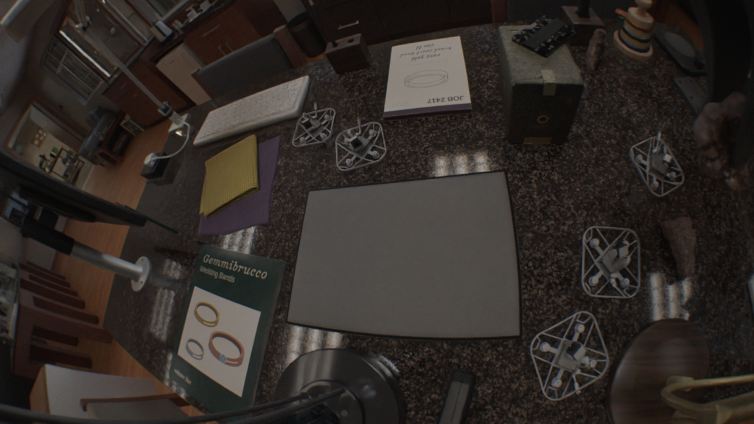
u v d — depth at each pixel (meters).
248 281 0.400
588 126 0.295
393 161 0.411
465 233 0.301
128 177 2.860
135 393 1.062
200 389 0.334
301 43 2.016
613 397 0.133
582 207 0.259
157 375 0.393
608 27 0.338
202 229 0.524
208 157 0.648
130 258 0.616
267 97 0.618
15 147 4.700
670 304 0.146
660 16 0.815
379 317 0.296
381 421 0.218
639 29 0.245
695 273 0.136
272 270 0.392
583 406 0.155
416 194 0.352
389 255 0.328
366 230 0.358
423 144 0.403
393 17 1.599
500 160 0.338
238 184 0.520
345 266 0.345
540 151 0.316
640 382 0.120
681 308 0.133
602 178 0.258
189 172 0.659
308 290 0.349
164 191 0.680
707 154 0.061
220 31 1.761
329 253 0.364
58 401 0.581
